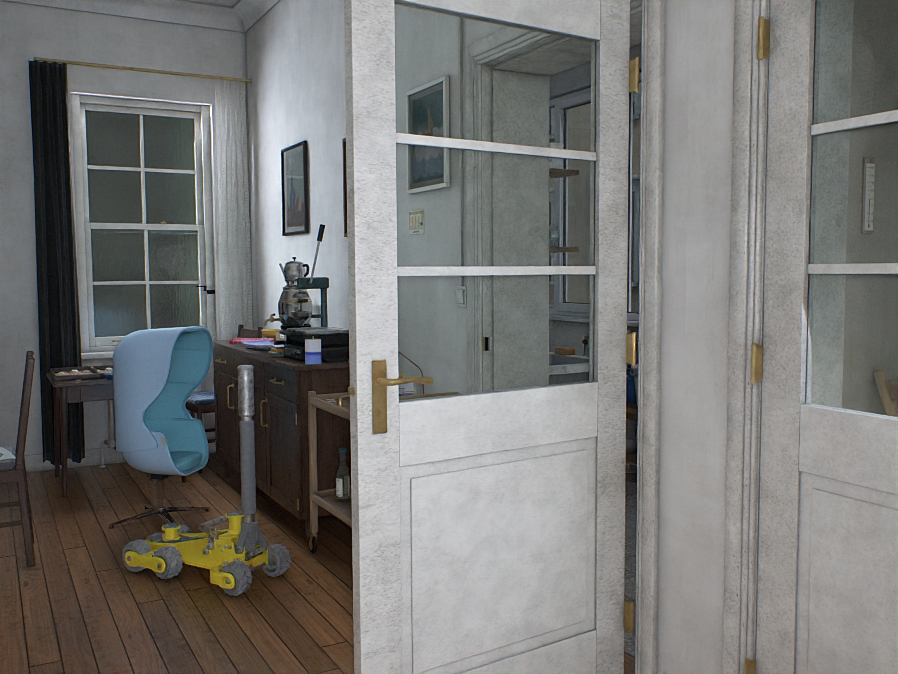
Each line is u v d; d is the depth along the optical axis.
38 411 5.501
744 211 2.120
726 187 2.195
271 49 5.485
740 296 2.142
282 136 5.361
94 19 5.514
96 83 5.544
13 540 4.094
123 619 3.152
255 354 4.382
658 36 2.359
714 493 2.275
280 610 3.227
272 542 4.049
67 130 5.354
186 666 2.773
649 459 2.463
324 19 4.640
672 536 2.423
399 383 2.015
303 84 4.980
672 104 2.352
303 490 3.926
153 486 5.111
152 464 4.216
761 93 2.070
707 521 2.302
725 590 2.226
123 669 2.755
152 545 3.684
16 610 3.242
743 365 2.147
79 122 5.565
